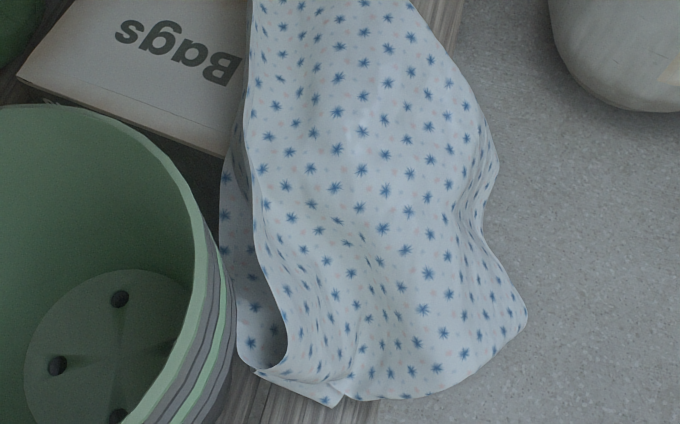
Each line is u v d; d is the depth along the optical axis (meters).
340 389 0.369
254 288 0.312
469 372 0.326
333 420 0.381
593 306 0.670
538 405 0.620
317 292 0.316
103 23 0.367
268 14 0.366
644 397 0.628
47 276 0.314
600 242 0.706
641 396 0.628
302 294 0.287
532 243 0.702
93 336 0.323
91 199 0.279
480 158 0.371
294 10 0.367
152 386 0.182
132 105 0.341
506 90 0.802
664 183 0.745
